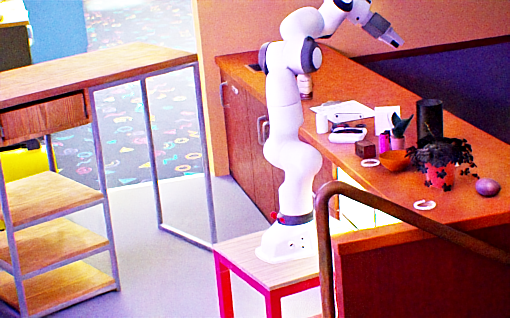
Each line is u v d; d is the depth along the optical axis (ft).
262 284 10.482
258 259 11.028
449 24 19.712
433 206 10.432
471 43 19.938
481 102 20.402
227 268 11.565
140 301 14.292
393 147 12.328
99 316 13.942
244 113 16.943
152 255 15.847
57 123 13.476
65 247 14.254
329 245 9.535
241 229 16.586
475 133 12.777
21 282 13.607
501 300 10.506
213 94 18.783
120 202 18.315
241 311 13.735
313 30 10.851
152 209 17.831
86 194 14.176
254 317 13.533
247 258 11.078
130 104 25.144
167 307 14.038
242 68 17.406
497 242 10.287
